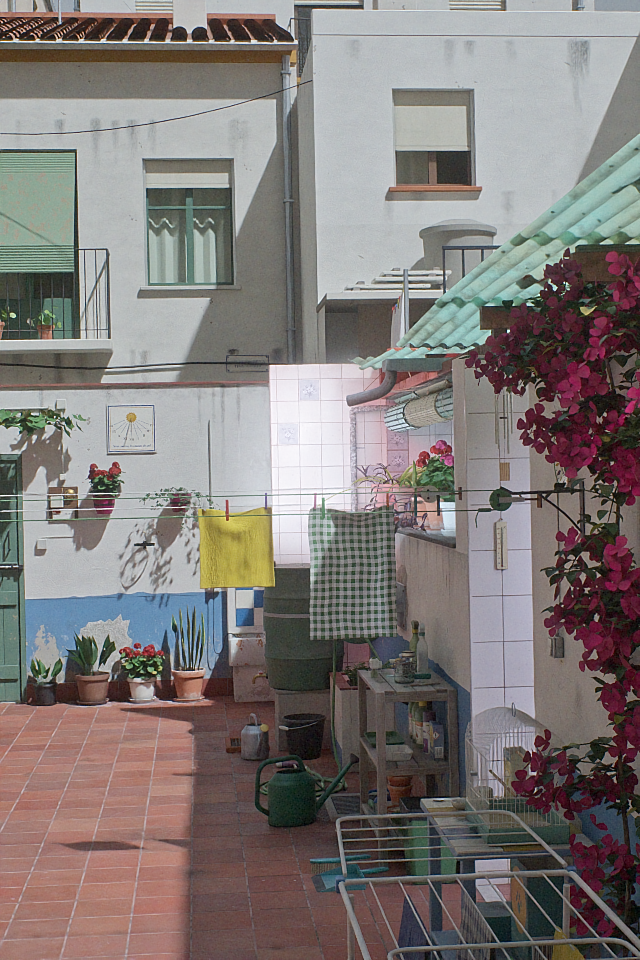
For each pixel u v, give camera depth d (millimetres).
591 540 3792
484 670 6336
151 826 7521
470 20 13725
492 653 6340
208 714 11003
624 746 3662
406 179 13947
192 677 11582
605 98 13839
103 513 11674
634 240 4900
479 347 6567
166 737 10070
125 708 11369
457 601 6615
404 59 13670
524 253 5047
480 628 6334
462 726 6553
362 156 13635
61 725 10646
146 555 11870
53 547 11804
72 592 11817
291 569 9448
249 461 11943
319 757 9238
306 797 7482
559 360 4016
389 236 13658
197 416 11906
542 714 5018
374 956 5434
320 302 13106
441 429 10061
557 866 4517
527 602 6352
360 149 13634
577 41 13815
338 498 10019
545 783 3830
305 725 9143
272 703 11465
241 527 6379
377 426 10042
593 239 4789
